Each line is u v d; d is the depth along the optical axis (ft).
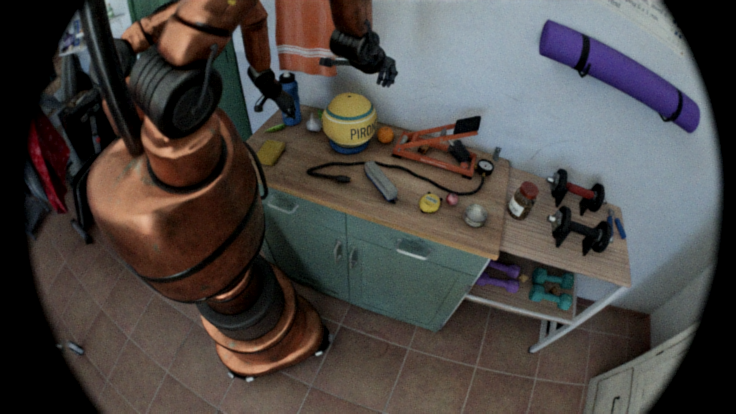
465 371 4.448
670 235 3.157
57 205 4.733
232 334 3.003
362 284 4.335
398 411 4.011
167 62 0.972
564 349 4.564
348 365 4.505
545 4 2.189
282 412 3.876
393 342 4.797
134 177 1.400
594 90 2.555
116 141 1.610
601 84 2.467
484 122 3.430
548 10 2.219
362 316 5.084
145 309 4.672
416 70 3.282
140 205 1.347
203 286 1.916
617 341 4.498
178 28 0.884
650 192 2.951
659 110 1.992
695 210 2.652
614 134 2.758
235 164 1.771
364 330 4.919
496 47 2.740
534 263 4.210
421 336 4.873
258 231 2.291
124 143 1.455
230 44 3.747
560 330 3.802
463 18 2.652
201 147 1.325
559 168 3.418
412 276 3.688
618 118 2.607
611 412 2.790
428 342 4.802
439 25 2.802
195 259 1.712
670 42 1.669
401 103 3.670
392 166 3.419
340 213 3.237
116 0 3.569
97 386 3.288
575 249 2.903
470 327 4.973
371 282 4.187
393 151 3.516
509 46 2.674
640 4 1.626
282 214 3.700
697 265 3.147
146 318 4.553
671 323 3.639
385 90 3.615
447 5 2.610
